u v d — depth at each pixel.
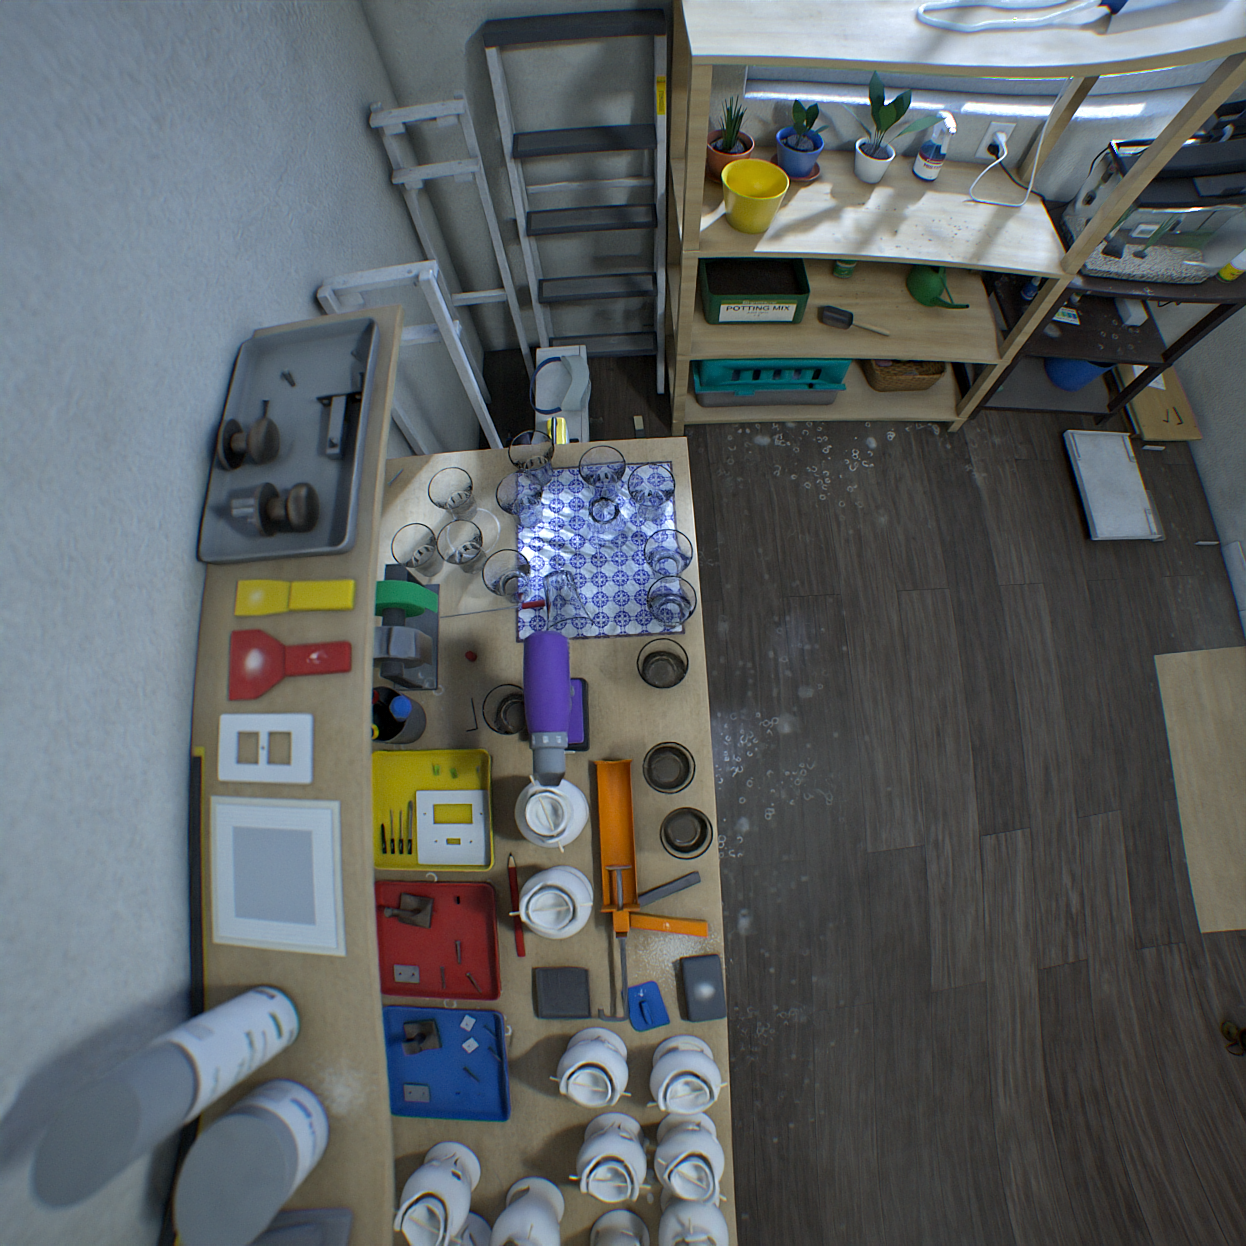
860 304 1.807
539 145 1.346
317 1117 0.524
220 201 0.679
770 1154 1.592
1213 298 1.480
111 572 0.535
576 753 1.127
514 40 1.100
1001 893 1.781
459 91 1.092
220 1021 0.469
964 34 0.916
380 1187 0.521
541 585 1.205
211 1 0.659
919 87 1.357
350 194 1.076
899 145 1.453
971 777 1.881
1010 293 1.842
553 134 1.349
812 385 1.967
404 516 1.249
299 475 0.721
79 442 0.490
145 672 0.579
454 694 1.157
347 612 0.680
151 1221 0.511
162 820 0.578
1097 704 1.926
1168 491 2.128
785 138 1.393
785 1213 1.543
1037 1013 1.672
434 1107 0.956
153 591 0.600
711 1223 0.810
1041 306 1.506
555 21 1.095
